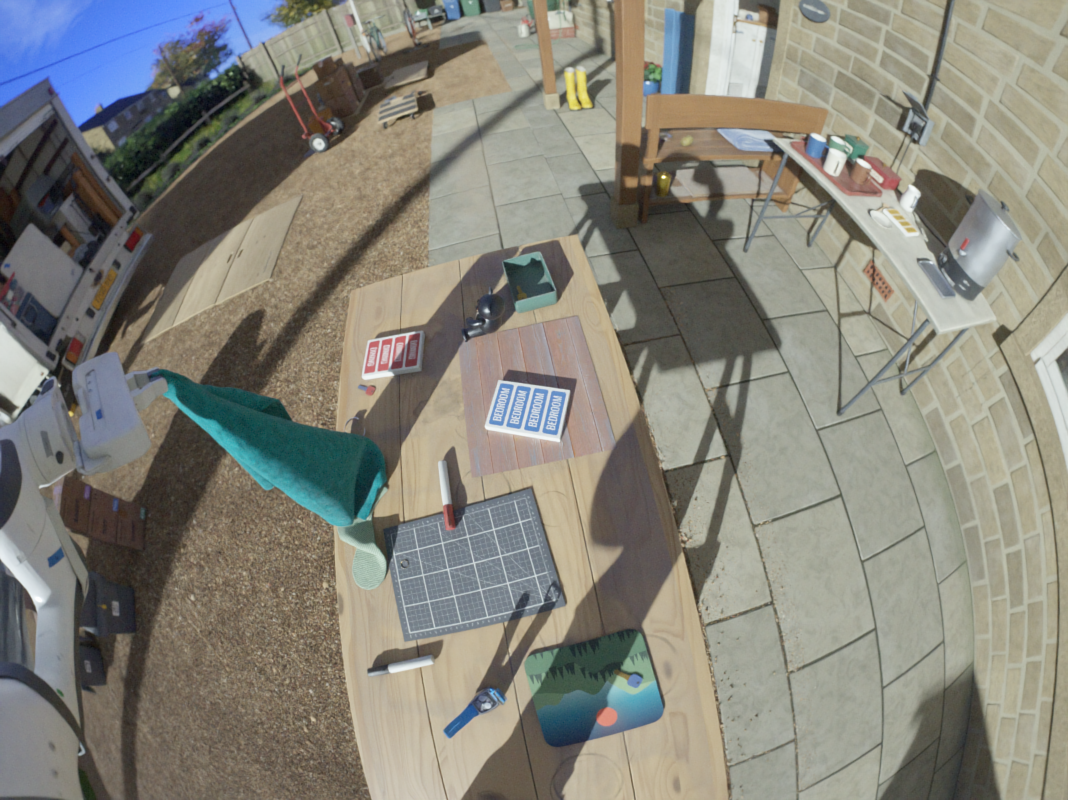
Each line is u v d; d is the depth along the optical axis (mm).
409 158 2786
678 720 474
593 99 2953
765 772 832
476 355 823
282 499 1563
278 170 3357
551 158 2461
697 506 1336
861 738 772
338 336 1950
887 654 917
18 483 107
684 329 1675
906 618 956
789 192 1836
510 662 559
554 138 2611
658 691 500
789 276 1746
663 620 555
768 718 940
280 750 1038
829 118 1288
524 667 546
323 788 959
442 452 736
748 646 1082
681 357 1613
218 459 1720
